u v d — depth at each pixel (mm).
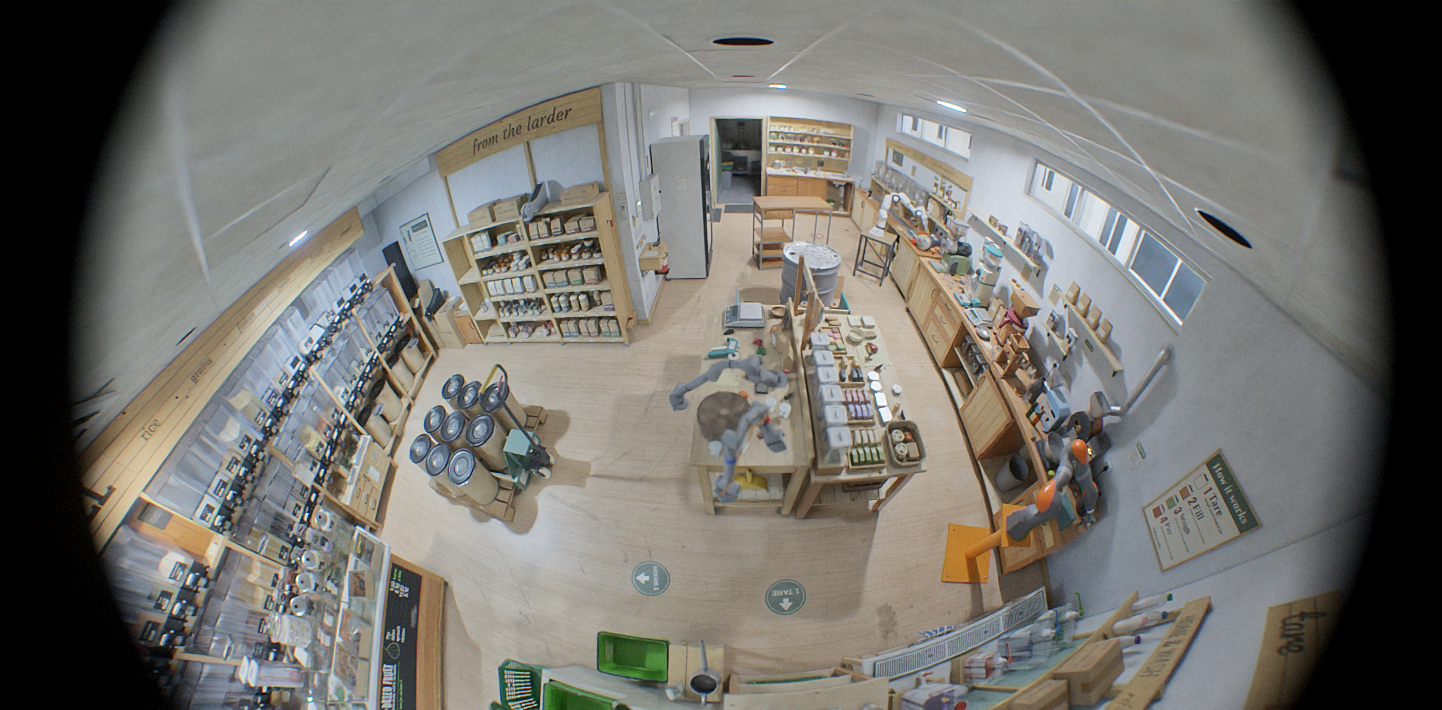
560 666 1287
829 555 2066
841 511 2322
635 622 1681
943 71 743
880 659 1116
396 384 2680
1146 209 597
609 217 2907
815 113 5453
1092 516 945
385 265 2926
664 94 3596
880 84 1836
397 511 1836
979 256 3111
